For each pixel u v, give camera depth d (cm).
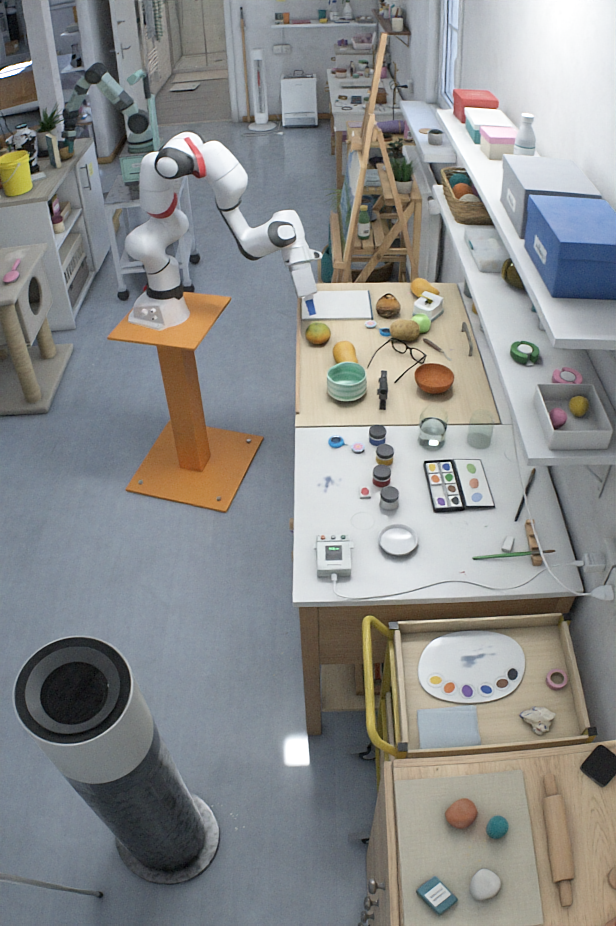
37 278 329.2
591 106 138.8
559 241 117.6
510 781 126.1
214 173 202.9
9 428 329.5
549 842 115.0
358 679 209.2
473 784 126.3
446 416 207.8
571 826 119.2
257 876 186.7
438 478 188.5
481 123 180.7
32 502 294.6
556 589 163.5
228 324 381.6
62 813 200.1
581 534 168.5
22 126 335.9
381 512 182.9
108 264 439.1
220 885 184.7
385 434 197.9
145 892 182.7
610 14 118.1
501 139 171.6
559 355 159.7
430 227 329.7
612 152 132.0
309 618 171.6
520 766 129.3
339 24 547.4
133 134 349.1
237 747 217.1
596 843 116.0
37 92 413.3
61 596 260.1
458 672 155.7
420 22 349.1
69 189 378.7
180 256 394.6
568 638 156.0
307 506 185.2
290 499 291.1
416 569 169.8
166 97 727.3
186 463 300.9
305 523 181.2
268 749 216.4
